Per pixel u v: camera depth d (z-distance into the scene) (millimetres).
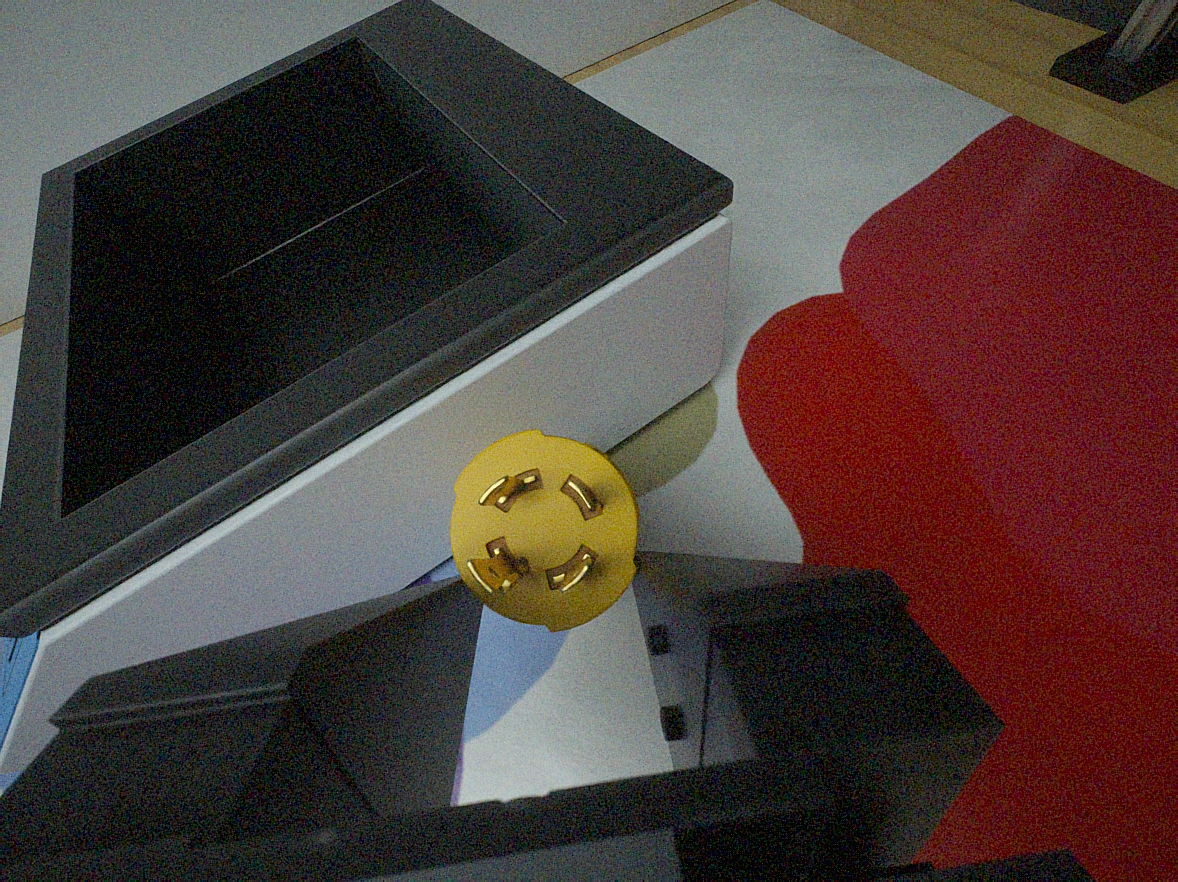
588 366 184
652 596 101
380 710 71
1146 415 213
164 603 150
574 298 158
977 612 189
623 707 196
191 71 369
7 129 354
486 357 158
